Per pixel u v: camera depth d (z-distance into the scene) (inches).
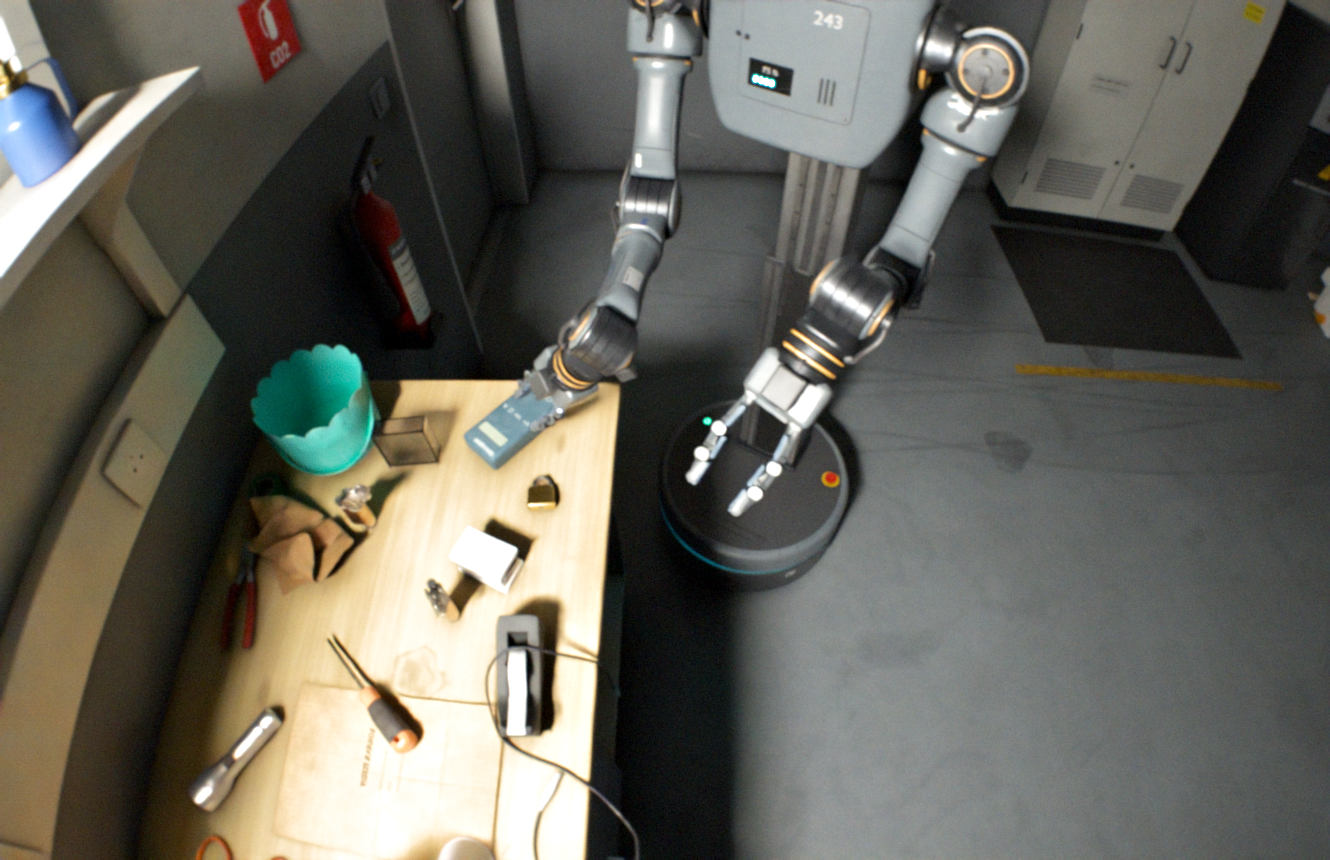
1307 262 115.71
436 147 82.52
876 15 24.70
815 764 59.02
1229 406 86.80
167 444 28.36
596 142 114.81
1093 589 69.25
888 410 85.36
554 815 26.66
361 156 46.00
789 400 23.13
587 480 37.49
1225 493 76.87
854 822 55.42
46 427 21.23
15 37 14.58
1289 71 73.25
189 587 31.38
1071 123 93.09
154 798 24.94
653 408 85.26
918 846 53.61
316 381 39.29
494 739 28.53
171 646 29.26
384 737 27.36
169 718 27.71
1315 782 50.59
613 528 57.63
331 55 43.18
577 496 36.85
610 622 63.41
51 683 19.04
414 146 61.78
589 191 115.39
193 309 30.00
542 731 29.02
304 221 43.03
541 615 32.59
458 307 79.68
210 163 31.55
